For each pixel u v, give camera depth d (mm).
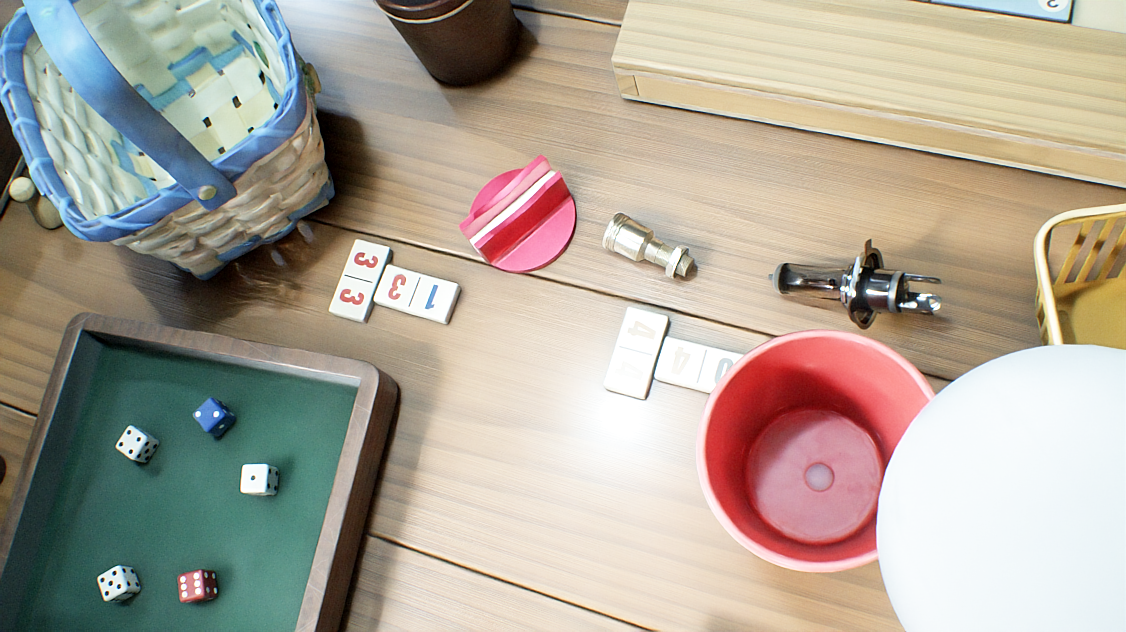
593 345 577
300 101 529
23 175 697
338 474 548
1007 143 530
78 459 615
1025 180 553
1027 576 180
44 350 653
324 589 532
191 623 571
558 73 632
